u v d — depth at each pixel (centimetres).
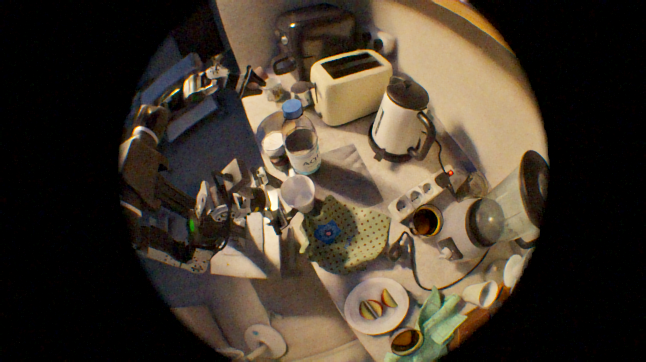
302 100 69.4
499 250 46.5
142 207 32.0
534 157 20.8
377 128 59.0
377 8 58.1
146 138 32.3
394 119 50.6
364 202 57.9
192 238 32.6
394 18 54.9
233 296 115.6
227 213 32.9
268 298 116.4
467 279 44.3
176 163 171.7
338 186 60.5
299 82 70.4
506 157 42.2
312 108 75.3
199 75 53.6
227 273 82.8
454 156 63.5
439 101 60.4
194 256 34.5
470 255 38.0
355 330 41.2
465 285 43.5
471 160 56.9
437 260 48.6
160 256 29.8
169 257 31.5
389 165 63.0
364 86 58.2
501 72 31.5
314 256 49.7
